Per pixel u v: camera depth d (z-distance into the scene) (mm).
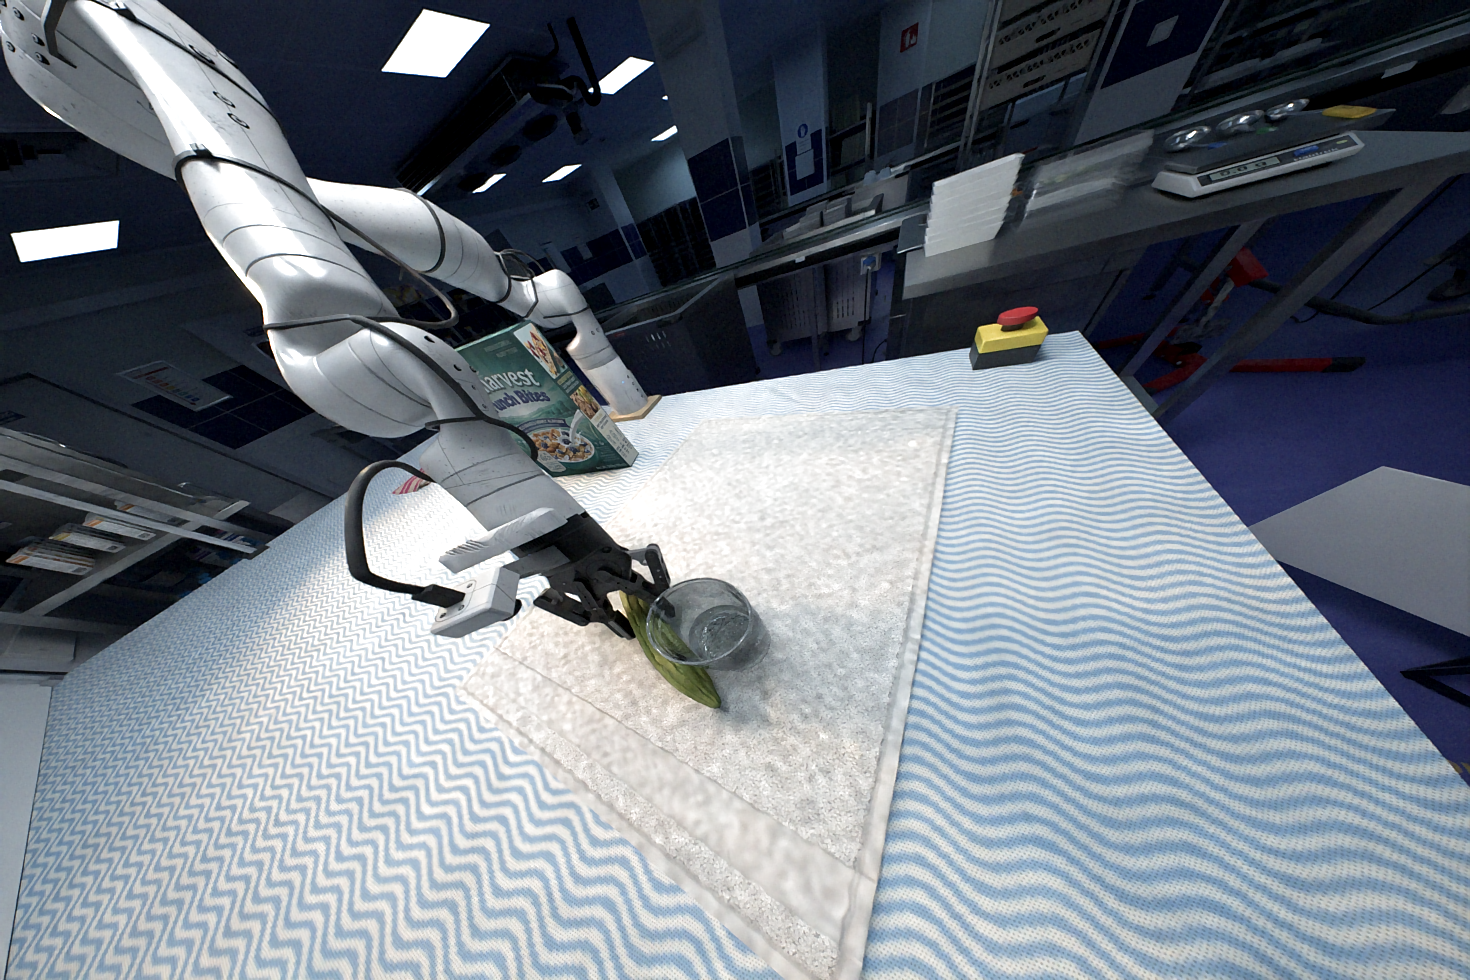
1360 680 178
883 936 167
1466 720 599
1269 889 145
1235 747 175
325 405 203
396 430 233
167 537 1020
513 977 197
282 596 686
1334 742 167
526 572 196
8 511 1649
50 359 2526
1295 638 196
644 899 203
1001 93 2021
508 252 478
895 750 214
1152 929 147
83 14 175
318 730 388
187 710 500
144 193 2182
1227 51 2897
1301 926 138
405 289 2551
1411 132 588
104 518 1038
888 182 3330
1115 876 159
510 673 355
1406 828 145
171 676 590
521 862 236
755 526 397
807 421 529
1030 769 192
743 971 173
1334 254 627
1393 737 162
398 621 494
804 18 3778
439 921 227
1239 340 776
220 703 486
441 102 2550
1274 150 623
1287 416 1104
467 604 157
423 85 2301
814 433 499
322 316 209
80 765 485
